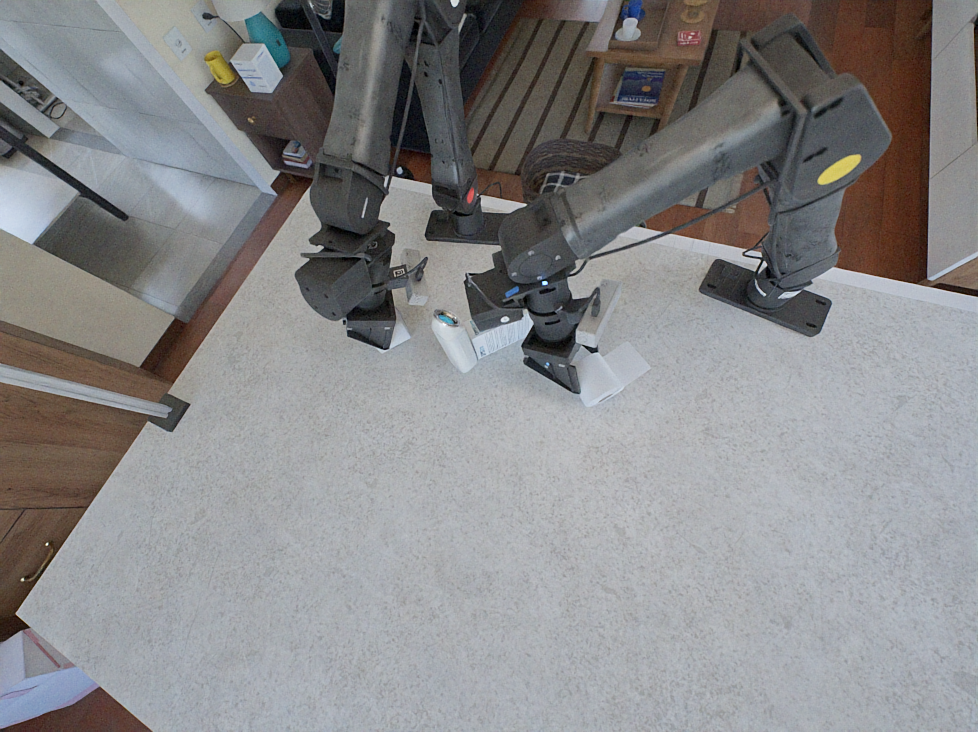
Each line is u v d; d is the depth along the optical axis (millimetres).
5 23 1742
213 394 685
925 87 1802
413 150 2048
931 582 441
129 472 651
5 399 1106
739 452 522
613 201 303
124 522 618
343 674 494
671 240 667
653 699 439
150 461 653
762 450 519
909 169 1651
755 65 255
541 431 573
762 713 421
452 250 727
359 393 642
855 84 219
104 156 2610
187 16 1541
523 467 557
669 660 450
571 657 465
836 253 443
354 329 548
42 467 1239
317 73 1743
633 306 627
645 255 660
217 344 726
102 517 627
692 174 281
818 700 418
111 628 559
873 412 516
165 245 2180
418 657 489
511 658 474
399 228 768
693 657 448
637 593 479
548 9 2480
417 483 572
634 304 628
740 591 465
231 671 515
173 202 2313
